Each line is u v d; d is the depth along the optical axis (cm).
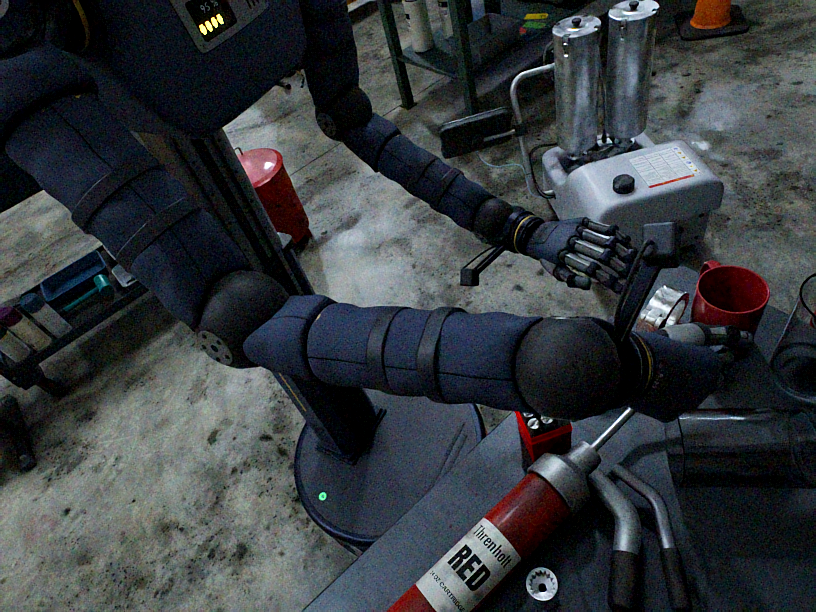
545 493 59.4
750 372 70.5
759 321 67.8
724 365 46.8
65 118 44.8
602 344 35.8
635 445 67.5
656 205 177.0
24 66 42.9
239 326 48.8
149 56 55.5
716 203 180.5
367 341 42.9
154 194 47.2
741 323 66.4
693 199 177.6
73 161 45.1
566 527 63.0
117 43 53.0
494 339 38.2
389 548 65.7
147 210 46.7
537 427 63.2
